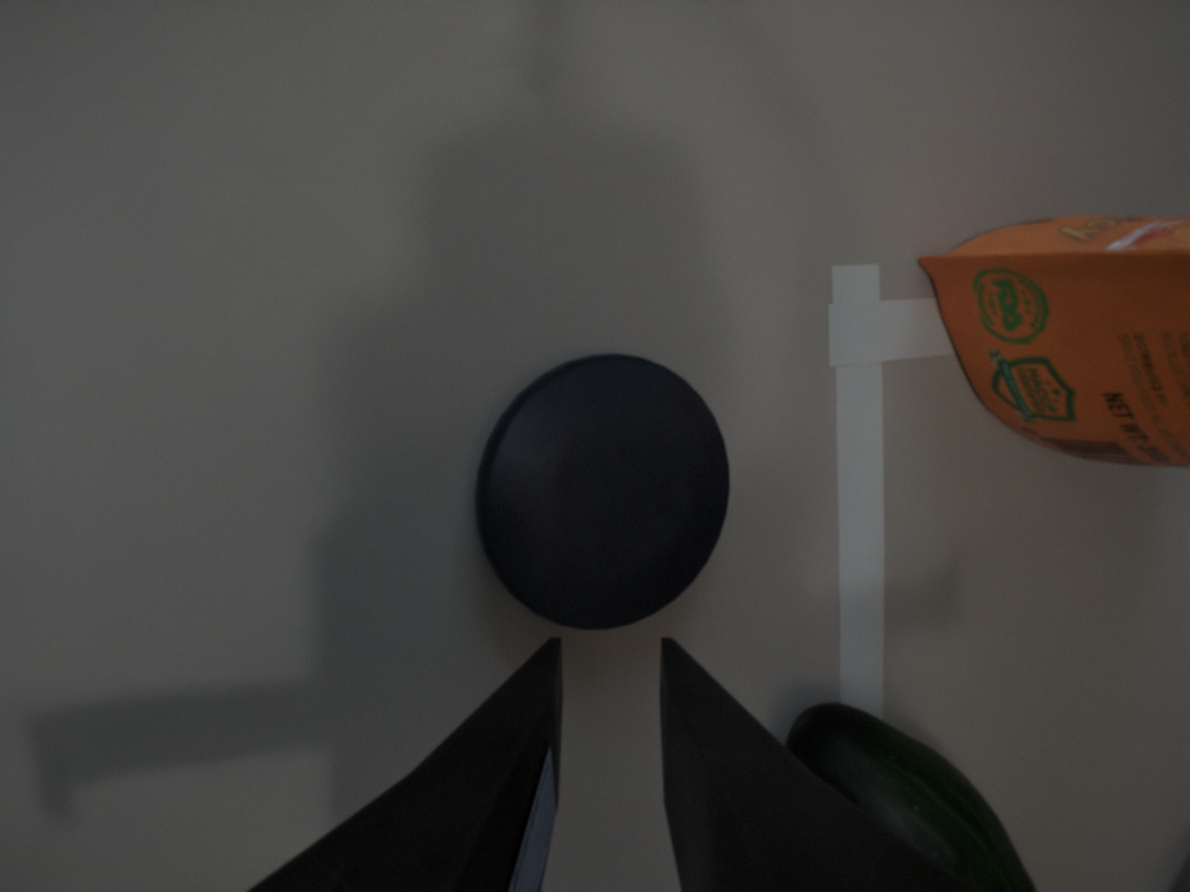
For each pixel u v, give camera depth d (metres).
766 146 0.191
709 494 0.183
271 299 0.151
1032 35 0.224
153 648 0.148
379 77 0.154
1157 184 0.255
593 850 0.192
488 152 0.165
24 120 0.130
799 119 0.194
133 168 0.139
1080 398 0.198
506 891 0.087
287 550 0.157
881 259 0.208
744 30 0.185
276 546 0.156
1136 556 0.269
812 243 0.199
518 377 0.172
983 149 0.220
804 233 0.198
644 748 0.194
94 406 0.140
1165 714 0.290
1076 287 0.182
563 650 0.183
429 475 0.167
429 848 0.074
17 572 0.137
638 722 0.193
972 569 0.234
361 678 0.165
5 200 0.131
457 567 0.171
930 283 0.216
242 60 0.144
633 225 0.179
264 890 0.068
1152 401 0.184
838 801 0.081
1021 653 0.248
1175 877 0.312
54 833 0.143
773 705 0.209
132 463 0.144
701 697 0.104
